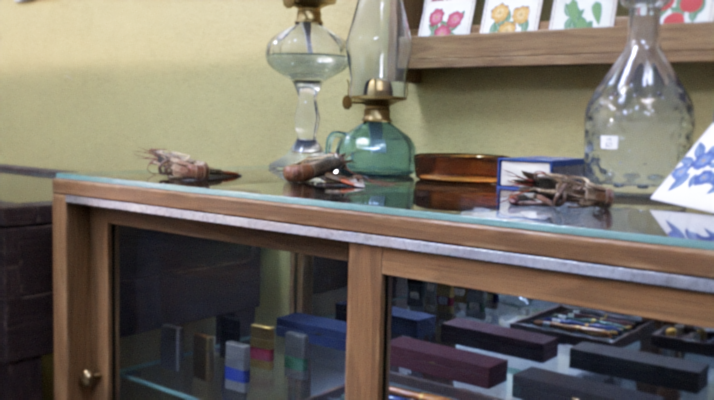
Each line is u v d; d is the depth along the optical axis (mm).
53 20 1818
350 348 743
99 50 1721
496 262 646
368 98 1096
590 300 600
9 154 1965
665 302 567
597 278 596
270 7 1414
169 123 1597
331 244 788
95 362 1040
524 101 1132
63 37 1798
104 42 1709
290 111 1400
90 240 1031
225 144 1504
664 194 787
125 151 1688
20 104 1921
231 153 1495
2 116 1973
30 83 1890
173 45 1576
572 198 727
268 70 1426
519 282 635
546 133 1115
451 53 1127
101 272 1021
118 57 1683
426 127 1233
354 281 736
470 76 1182
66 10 1785
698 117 993
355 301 736
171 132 1595
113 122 1706
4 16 1941
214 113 1517
